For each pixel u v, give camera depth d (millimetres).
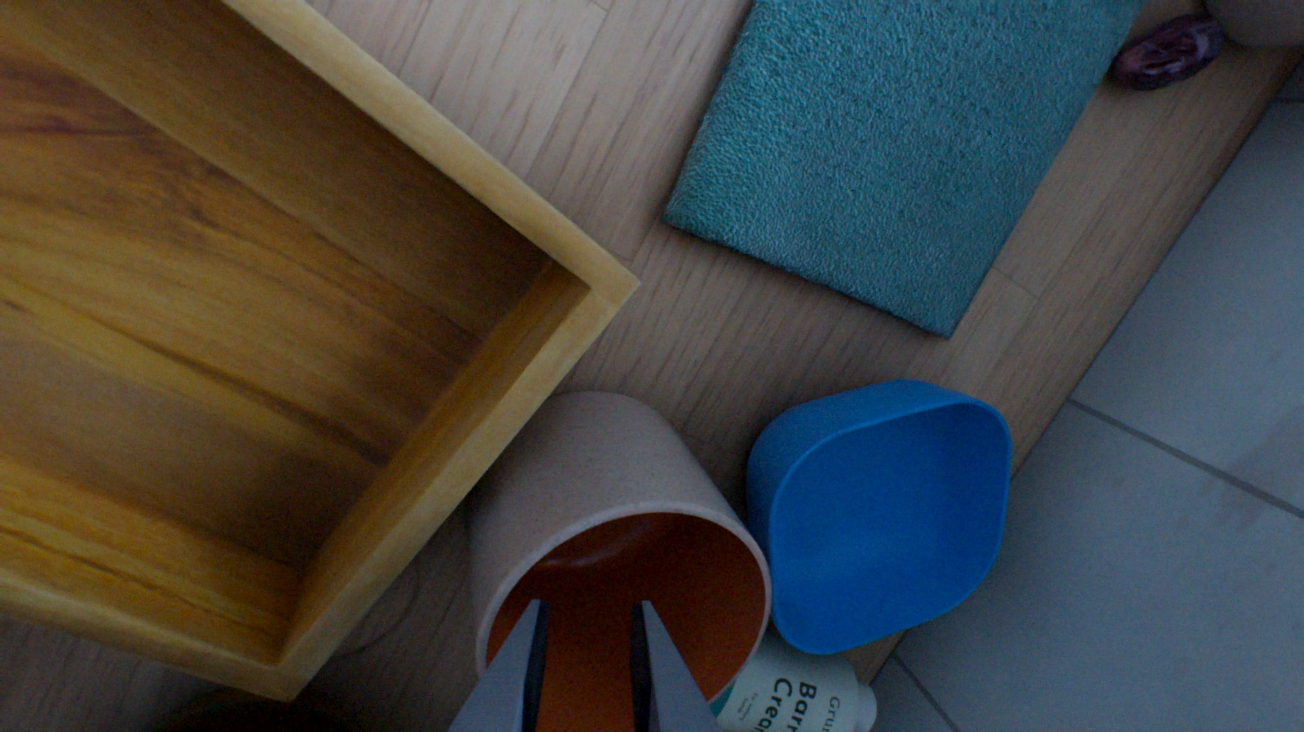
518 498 181
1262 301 264
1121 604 265
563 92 200
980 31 225
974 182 244
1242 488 247
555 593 247
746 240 218
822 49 210
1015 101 238
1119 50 256
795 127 215
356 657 246
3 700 212
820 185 225
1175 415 274
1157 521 265
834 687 284
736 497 275
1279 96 287
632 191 217
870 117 224
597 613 240
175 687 228
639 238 223
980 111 236
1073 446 304
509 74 194
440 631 253
